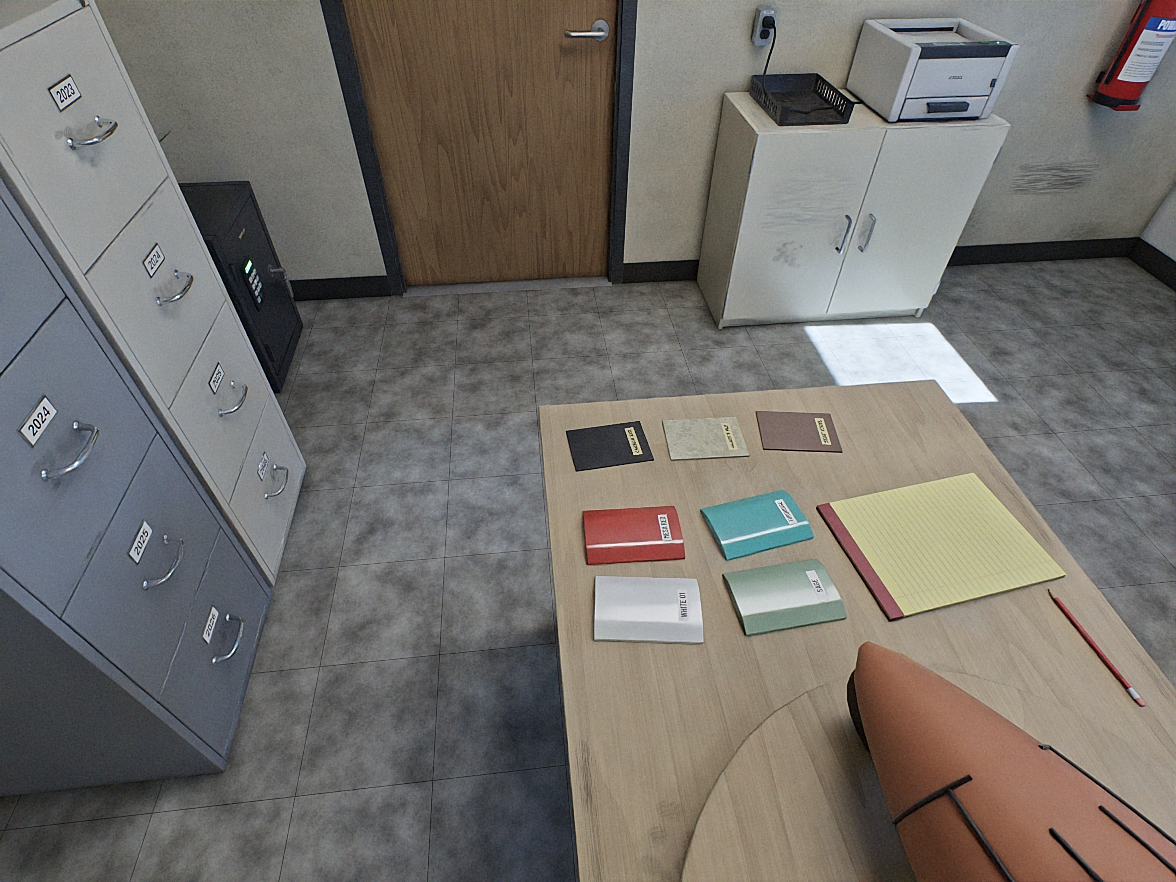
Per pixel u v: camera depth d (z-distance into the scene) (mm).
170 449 1333
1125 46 2327
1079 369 2510
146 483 1241
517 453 2166
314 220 2566
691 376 2462
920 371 2494
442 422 2271
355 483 2067
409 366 2493
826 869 646
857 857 653
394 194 2583
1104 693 824
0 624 952
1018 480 2096
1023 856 475
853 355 2563
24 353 964
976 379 2462
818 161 2186
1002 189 2807
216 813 1394
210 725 1407
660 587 913
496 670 1627
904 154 2202
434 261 2812
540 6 2181
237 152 2353
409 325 2687
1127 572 1848
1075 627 890
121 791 1423
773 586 915
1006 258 3067
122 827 1374
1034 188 2821
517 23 2209
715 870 644
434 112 2382
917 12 2272
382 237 2649
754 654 858
